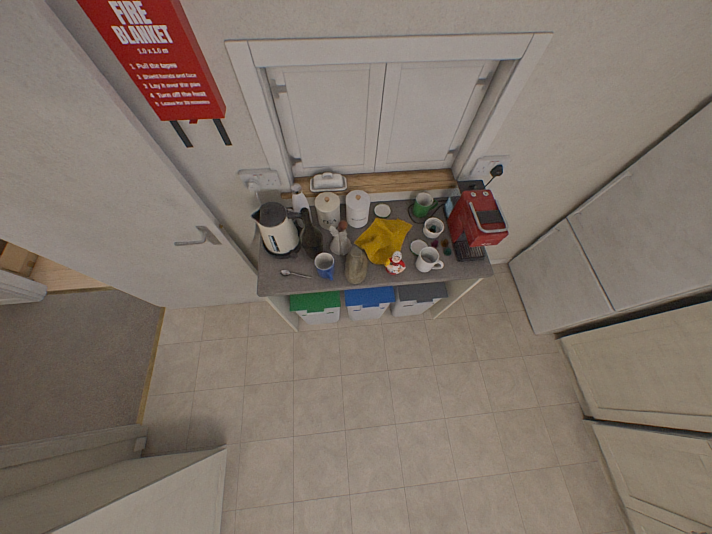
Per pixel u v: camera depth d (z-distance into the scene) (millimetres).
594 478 1627
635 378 1382
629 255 1266
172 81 710
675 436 1199
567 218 1591
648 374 1320
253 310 2012
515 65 810
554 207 1556
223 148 972
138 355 1858
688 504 1178
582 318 1543
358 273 1094
